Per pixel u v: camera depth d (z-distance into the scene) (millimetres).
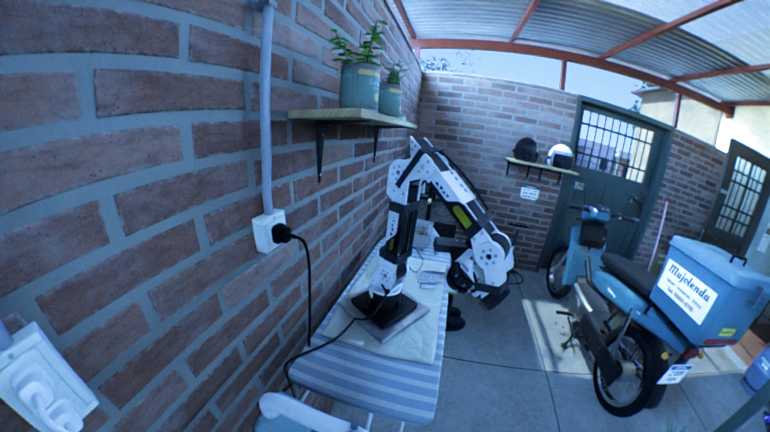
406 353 548
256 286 480
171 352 277
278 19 362
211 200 341
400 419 397
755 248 917
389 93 722
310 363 503
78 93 118
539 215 2278
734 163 851
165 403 253
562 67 1698
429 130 2305
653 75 1338
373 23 795
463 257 457
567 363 1334
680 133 1388
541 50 1701
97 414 145
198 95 267
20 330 79
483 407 1119
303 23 431
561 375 1251
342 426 283
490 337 1633
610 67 1509
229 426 394
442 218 1806
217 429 360
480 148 2225
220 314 383
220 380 380
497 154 2197
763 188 699
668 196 1658
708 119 1354
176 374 282
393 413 405
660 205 1735
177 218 284
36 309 101
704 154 1313
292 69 454
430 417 397
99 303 174
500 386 1240
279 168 497
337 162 773
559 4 1016
